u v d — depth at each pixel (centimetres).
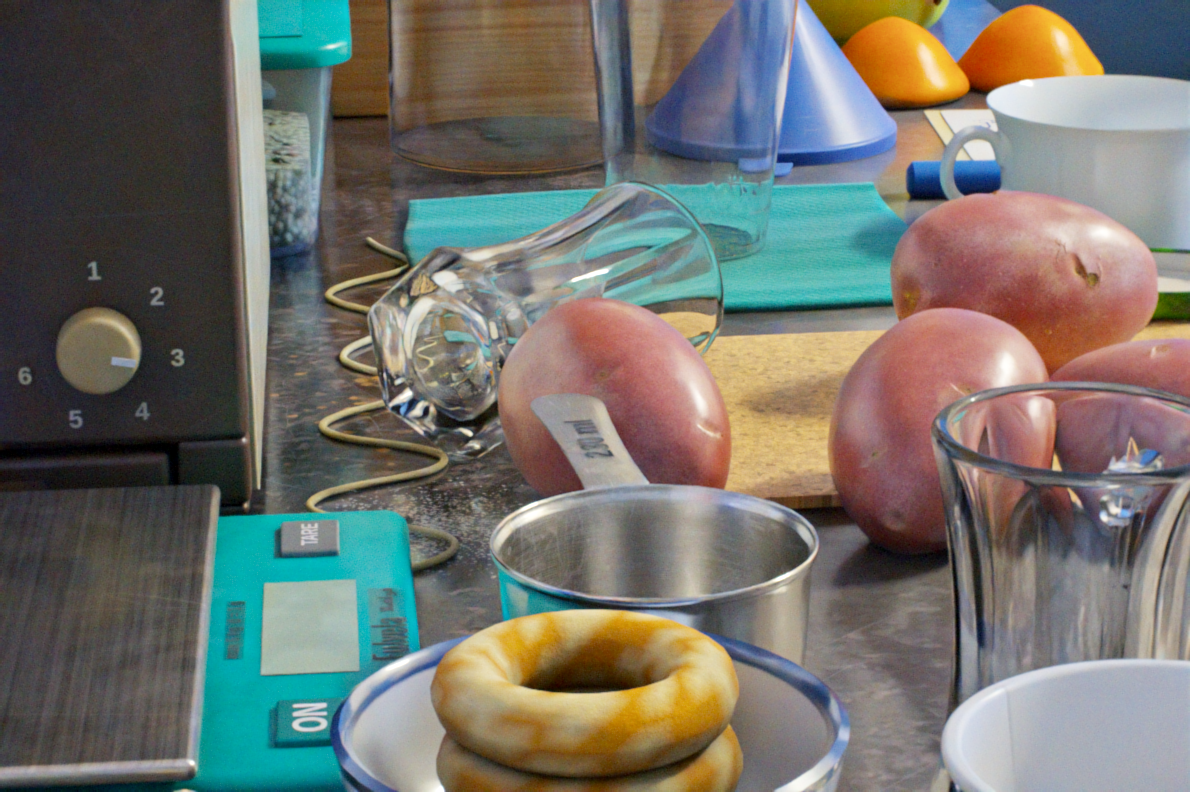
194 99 84.0
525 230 121.7
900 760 73.4
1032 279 97.4
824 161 132.7
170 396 86.5
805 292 111.9
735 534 76.6
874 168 132.2
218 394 86.6
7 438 86.5
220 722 71.0
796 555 74.8
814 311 110.9
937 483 84.7
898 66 143.4
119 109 83.9
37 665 72.6
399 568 80.7
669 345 87.0
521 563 75.4
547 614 66.4
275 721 71.1
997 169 126.5
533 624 65.8
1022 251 97.6
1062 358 98.7
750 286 112.8
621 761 61.3
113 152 84.2
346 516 84.5
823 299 111.0
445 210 124.3
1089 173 115.7
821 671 78.7
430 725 67.5
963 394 85.8
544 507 76.1
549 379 87.2
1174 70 461.1
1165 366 86.6
